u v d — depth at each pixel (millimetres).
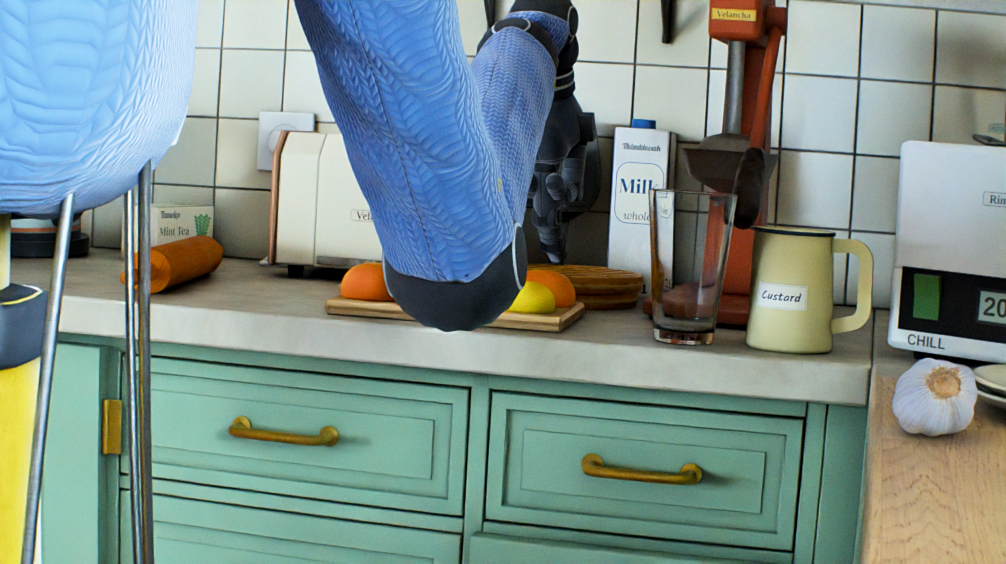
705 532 1535
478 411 1580
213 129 2207
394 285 1264
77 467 1669
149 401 753
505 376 1570
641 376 1492
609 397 1547
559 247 1797
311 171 1955
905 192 1488
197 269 1818
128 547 1688
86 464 1666
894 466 913
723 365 1472
